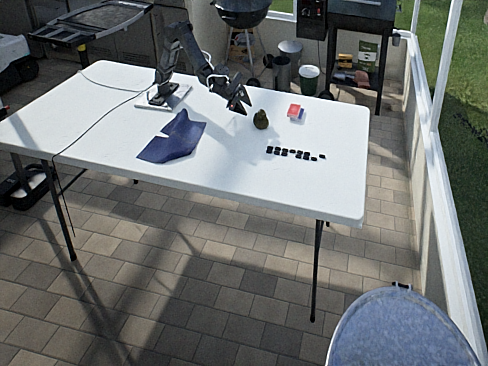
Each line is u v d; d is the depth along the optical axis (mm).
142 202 2097
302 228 2038
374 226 2093
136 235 1911
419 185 2140
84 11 2673
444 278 1417
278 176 1376
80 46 2412
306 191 1323
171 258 1817
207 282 1728
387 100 3317
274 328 1580
